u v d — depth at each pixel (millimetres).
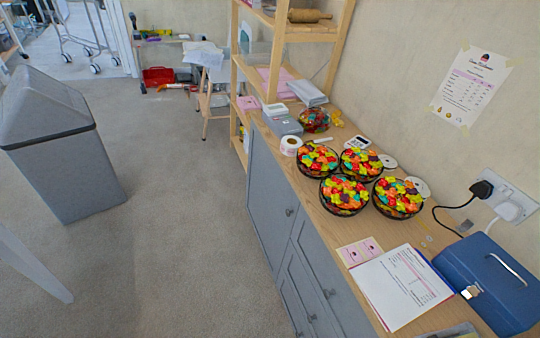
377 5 950
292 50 1624
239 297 1310
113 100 2603
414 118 888
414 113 885
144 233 1527
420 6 797
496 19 624
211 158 2086
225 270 1409
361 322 621
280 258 1124
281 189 984
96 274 1323
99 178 1454
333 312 745
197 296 1293
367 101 1087
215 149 2176
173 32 2856
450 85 753
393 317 549
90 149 1324
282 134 996
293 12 1049
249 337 1182
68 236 1463
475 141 716
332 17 1139
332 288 728
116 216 1594
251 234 1596
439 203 853
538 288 563
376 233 728
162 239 1510
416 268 642
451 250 617
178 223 1602
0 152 1905
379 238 716
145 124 2347
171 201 1724
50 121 1139
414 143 905
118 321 1177
